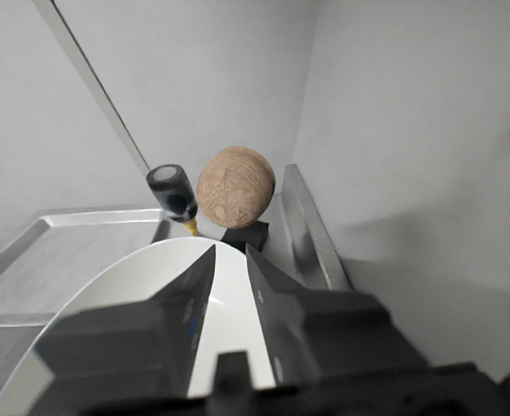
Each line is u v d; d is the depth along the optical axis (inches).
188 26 9.46
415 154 4.30
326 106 8.87
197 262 3.63
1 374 8.84
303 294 1.97
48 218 16.11
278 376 2.69
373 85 5.57
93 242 14.57
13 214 21.02
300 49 10.26
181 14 9.13
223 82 11.41
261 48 10.20
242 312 9.15
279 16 9.25
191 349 2.81
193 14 9.14
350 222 7.28
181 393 2.44
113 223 16.04
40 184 17.59
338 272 7.72
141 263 9.26
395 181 4.93
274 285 2.84
